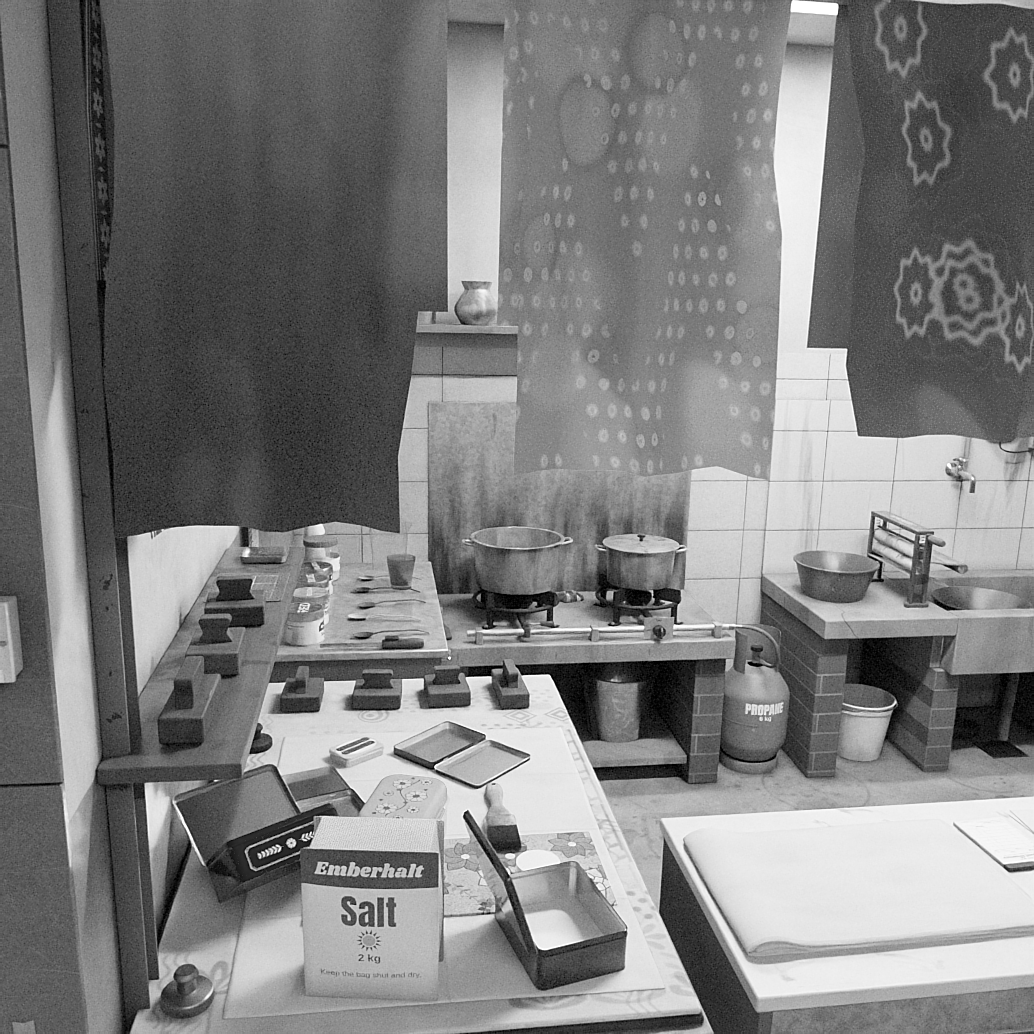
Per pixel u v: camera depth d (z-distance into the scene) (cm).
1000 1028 125.6
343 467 105.6
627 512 383.7
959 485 400.1
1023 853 150.7
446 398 364.5
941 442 394.8
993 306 108.5
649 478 381.8
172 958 129.6
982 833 156.3
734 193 104.7
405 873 118.3
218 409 103.0
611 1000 123.9
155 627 140.0
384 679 211.6
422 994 122.5
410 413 363.9
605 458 108.9
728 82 103.7
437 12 97.3
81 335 101.9
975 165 108.0
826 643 347.6
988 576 401.7
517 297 107.8
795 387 382.3
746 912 132.1
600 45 101.4
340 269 102.0
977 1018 124.7
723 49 103.3
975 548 407.6
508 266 106.8
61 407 99.2
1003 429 110.3
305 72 96.4
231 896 140.6
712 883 140.4
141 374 98.6
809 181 365.1
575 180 103.4
